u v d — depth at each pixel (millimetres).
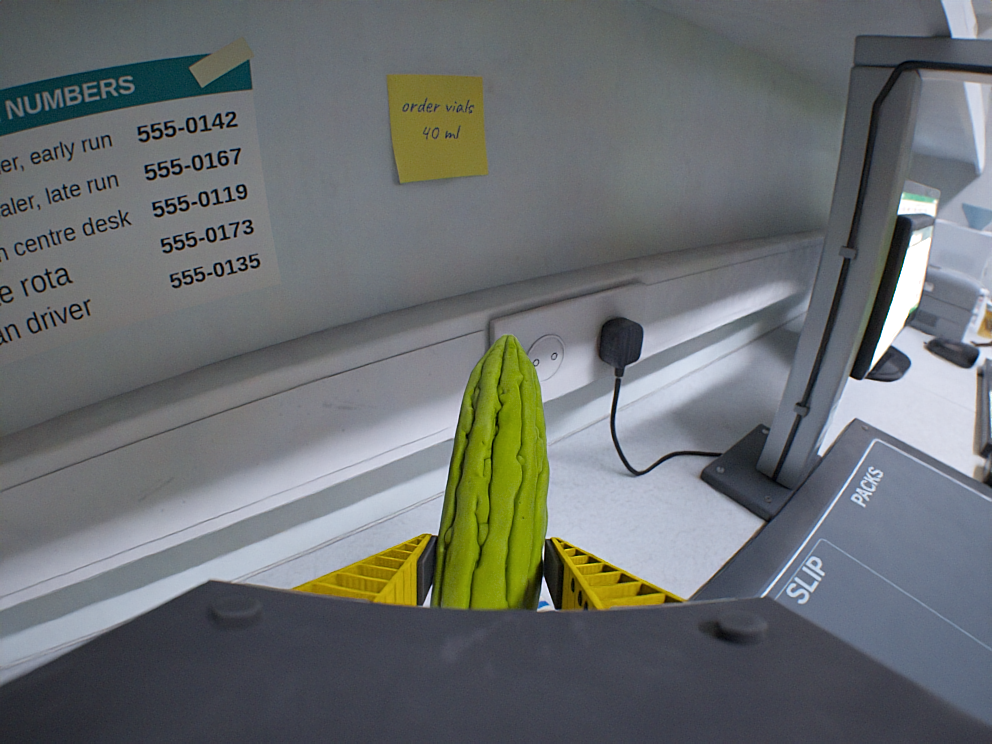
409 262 315
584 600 89
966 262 967
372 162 267
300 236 263
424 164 282
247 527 325
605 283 374
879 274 282
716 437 497
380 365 283
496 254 355
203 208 220
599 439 506
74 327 200
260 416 249
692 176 453
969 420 484
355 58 229
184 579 307
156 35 162
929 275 733
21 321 178
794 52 392
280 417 257
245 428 246
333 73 227
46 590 197
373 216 285
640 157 397
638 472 444
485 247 346
